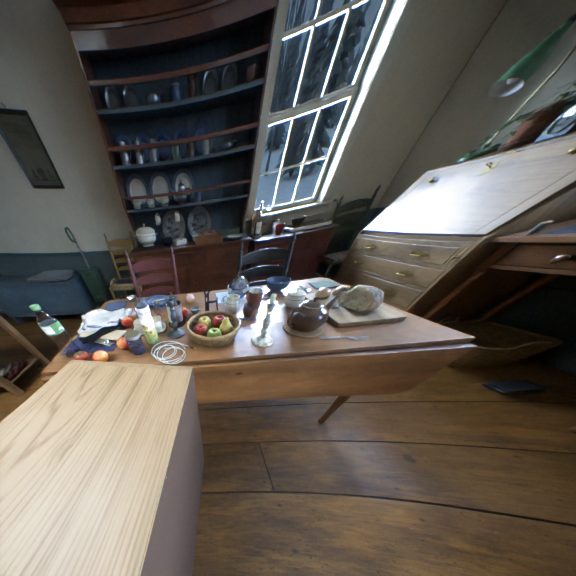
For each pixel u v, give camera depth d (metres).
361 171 2.196
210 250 2.185
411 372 0.786
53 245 2.559
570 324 1.441
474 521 0.930
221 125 1.919
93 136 1.973
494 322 1.644
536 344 1.448
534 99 1.620
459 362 1.493
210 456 1.149
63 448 0.385
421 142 2.093
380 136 2.070
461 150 1.854
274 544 0.867
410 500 0.968
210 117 1.892
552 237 1.169
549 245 1.198
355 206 2.357
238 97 1.772
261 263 2.342
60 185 2.179
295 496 0.979
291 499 0.971
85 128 1.950
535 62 1.445
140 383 0.503
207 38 1.683
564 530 0.933
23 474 0.359
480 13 1.821
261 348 0.769
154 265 1.448
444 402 1.326
